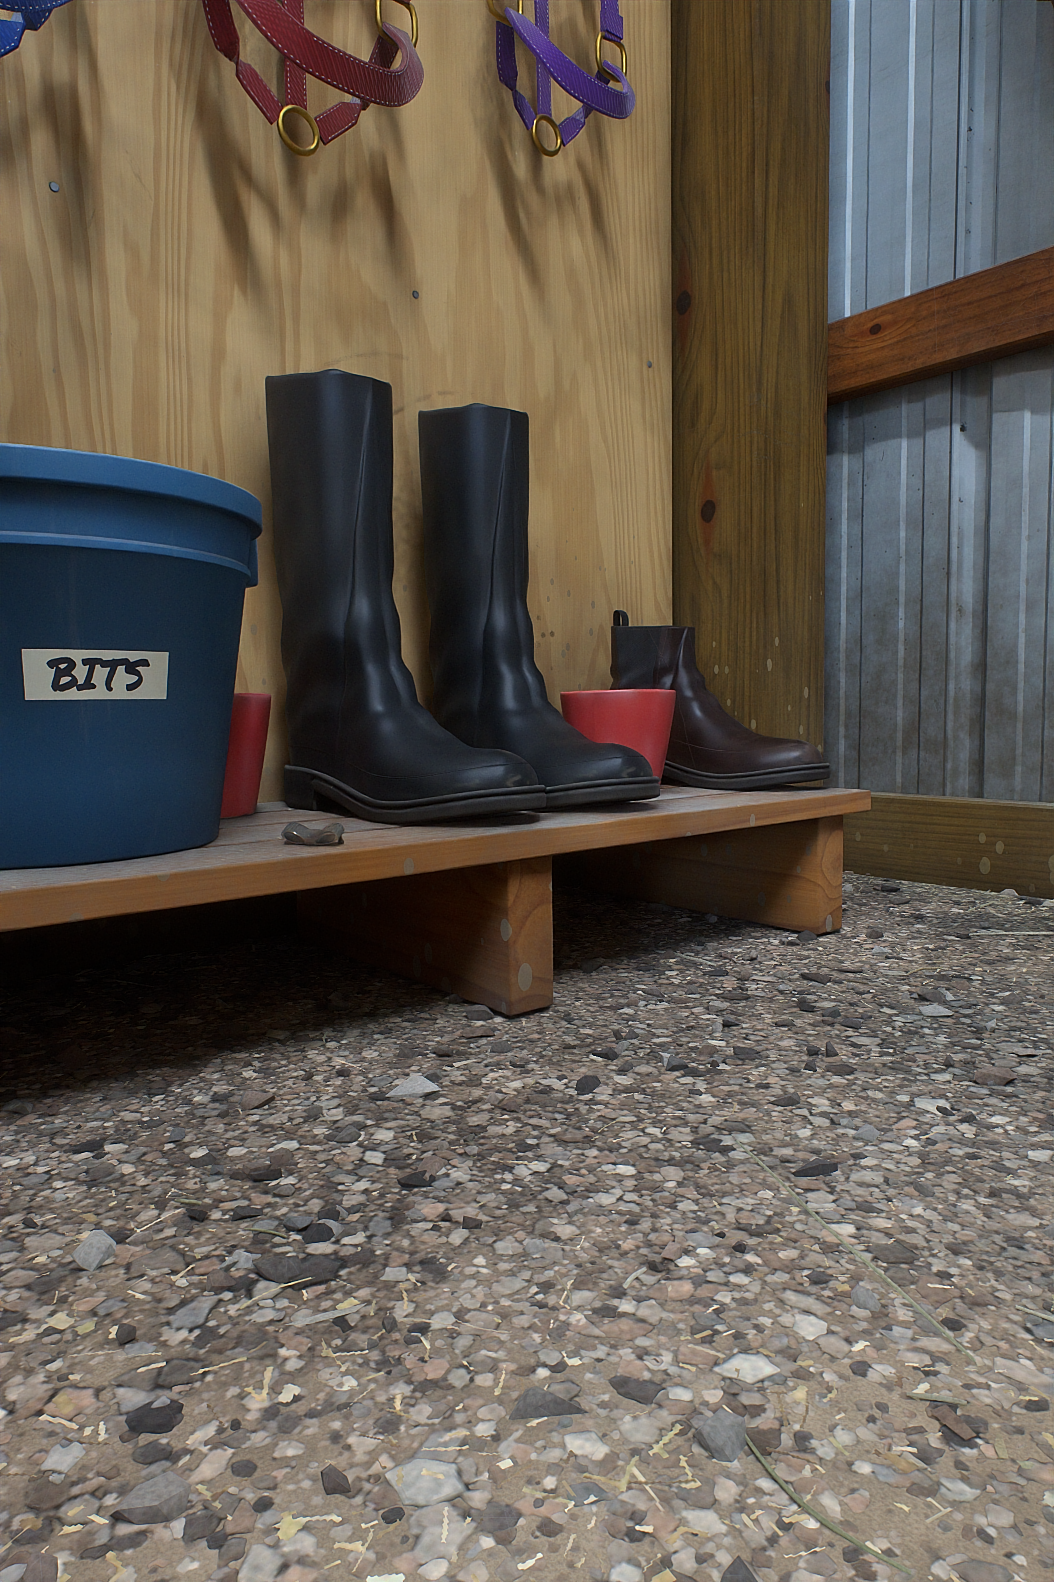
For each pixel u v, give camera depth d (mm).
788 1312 360
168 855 587
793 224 1181
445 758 722
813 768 945
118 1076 603
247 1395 320
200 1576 254
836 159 1262
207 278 866
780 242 1168
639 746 912
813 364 1222
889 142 1208
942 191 1162
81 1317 363
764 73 1133
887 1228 416
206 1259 400
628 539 1207
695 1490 279
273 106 846
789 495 1206
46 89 777
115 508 527
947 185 1157
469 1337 348
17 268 772
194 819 607
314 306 930
